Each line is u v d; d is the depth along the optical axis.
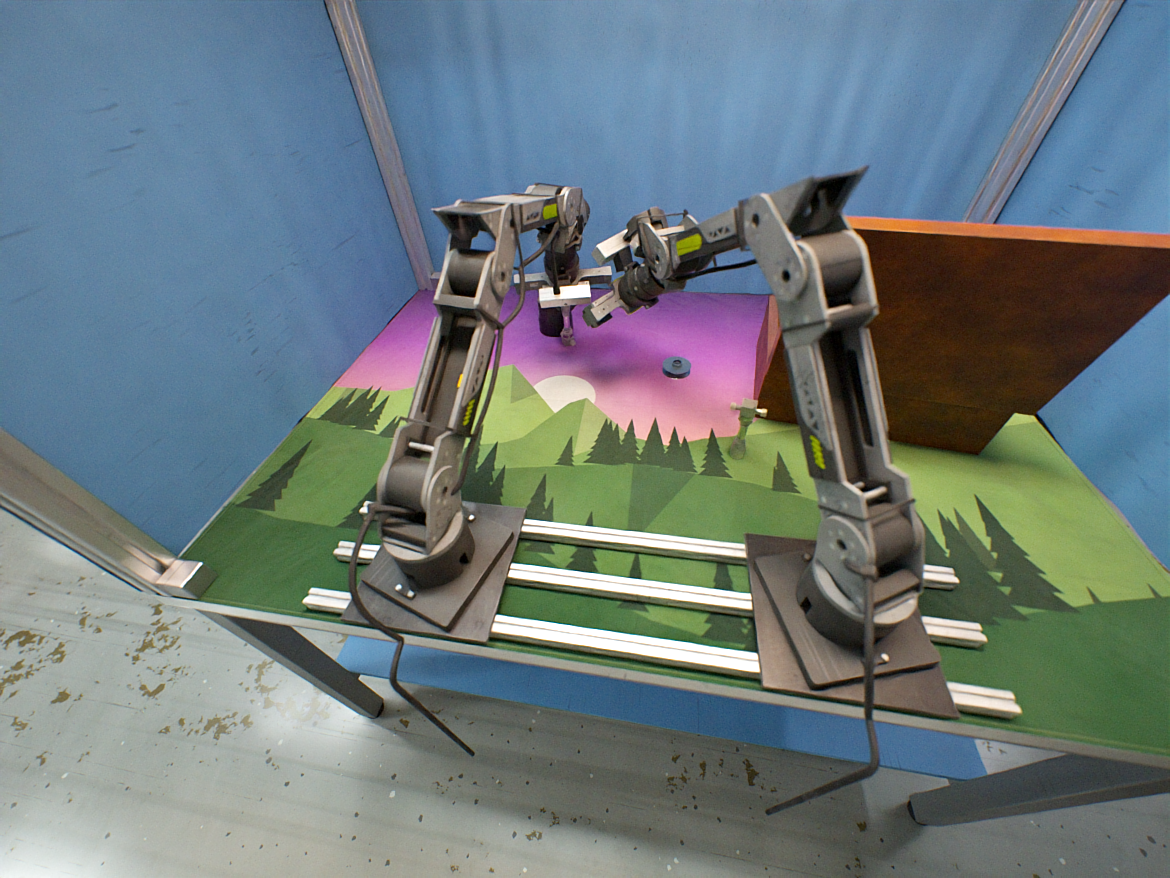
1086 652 0.489
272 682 1.154
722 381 0.861
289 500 0.695
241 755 1.042
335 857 0.908
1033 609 0.525
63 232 0.484
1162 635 0.498
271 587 0.589
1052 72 0.727
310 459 0.758
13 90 0.439
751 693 0.485
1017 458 0.691
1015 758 0.975
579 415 0.808
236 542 0.643
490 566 0.557
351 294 0.945
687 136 0.899
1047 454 0.694
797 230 0.440
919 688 0.449
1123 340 0.629
